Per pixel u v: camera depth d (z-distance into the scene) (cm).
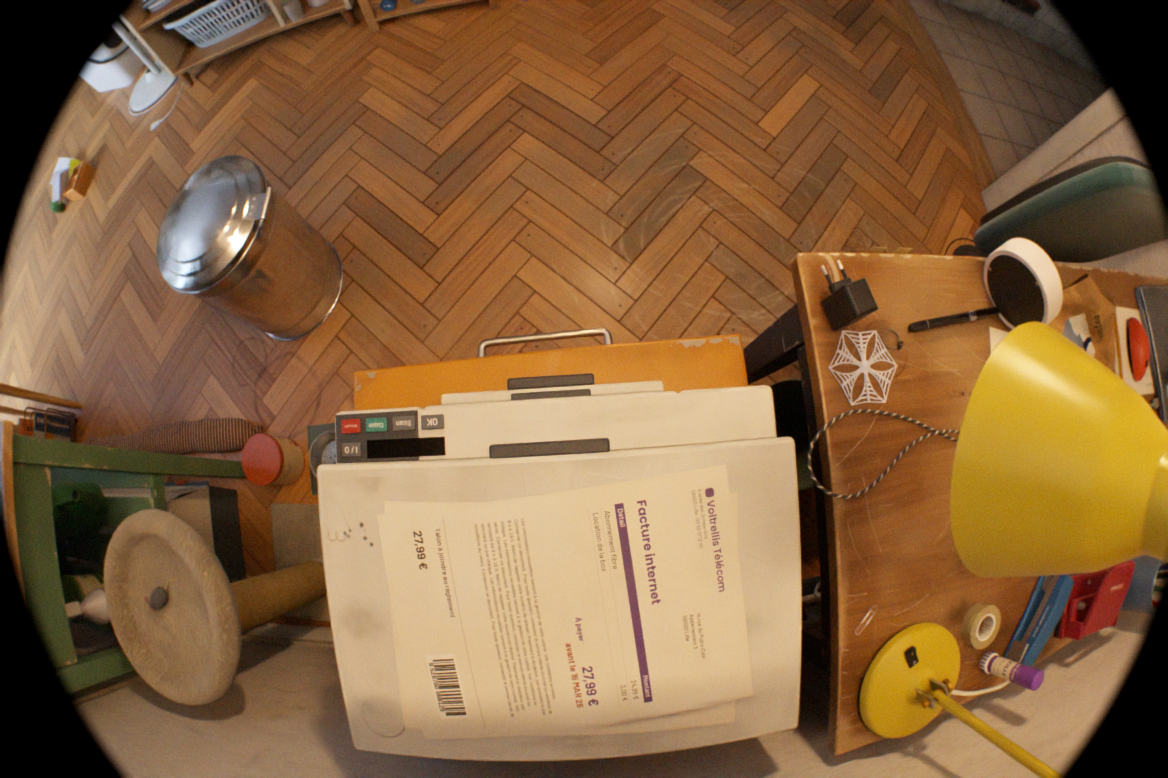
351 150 128.4
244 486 114.8
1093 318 45.0
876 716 39.9
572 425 48.6
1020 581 43.9
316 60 133.7
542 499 43.5
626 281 124.4
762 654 42.2
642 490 43.8
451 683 41.0
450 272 123.7
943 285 48.3
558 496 43.6
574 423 48.6
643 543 43.2
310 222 125.0
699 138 130.9
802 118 133.4
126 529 53.5
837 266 48.0
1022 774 26.6
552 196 127.1
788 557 43.5
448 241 124.8
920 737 41.4
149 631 54.4
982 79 142.1
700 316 123.7
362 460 47.6
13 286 120.6
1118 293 50.0
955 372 47.0
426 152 128.4
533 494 43.8
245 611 71.2
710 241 126.5
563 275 124.2
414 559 42.5
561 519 43.3
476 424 48.4
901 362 46.9
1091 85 151.8
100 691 48.2
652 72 133.9
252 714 59.0
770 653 42.2
